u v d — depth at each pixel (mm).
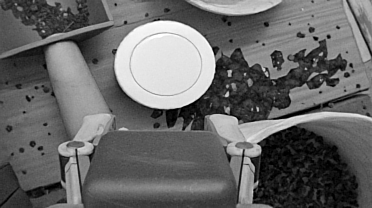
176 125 327
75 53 276
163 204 62
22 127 306
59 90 269
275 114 341
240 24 338
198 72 300
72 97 267
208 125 180
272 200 334
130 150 74
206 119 185
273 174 324
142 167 67
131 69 292
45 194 308
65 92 267
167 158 71
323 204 342
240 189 120
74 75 267
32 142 305
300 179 334
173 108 298
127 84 292
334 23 353
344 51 354
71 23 306
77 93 267
